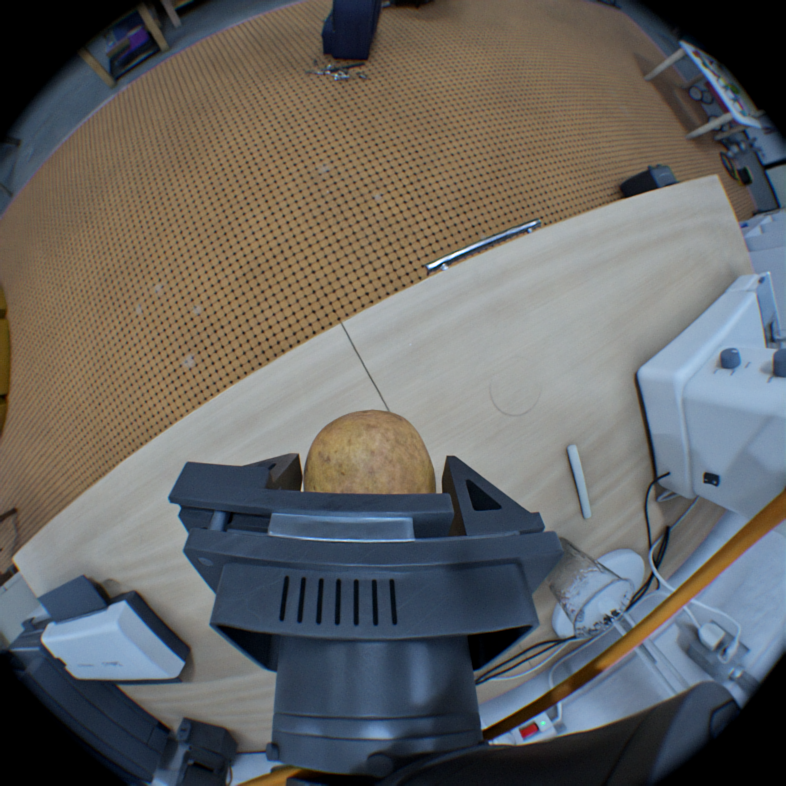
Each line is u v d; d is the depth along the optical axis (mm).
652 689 254
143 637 258
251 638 83
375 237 979
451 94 922
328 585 73
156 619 299
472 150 966
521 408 321
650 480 359
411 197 972
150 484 289
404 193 968
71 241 818
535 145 983
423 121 932
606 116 986
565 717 305
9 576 641
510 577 76
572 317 315
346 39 711
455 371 308
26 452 889
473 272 298
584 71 937
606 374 328
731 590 292
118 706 296
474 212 999
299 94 864
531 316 310
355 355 297
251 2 701
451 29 856
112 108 723
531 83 936
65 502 948
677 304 331
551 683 357
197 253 917
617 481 350
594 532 356
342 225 962
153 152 822
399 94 905
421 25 841
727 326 262
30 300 812
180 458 290
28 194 703
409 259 1000
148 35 580
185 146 841
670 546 389
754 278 293
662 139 1028
